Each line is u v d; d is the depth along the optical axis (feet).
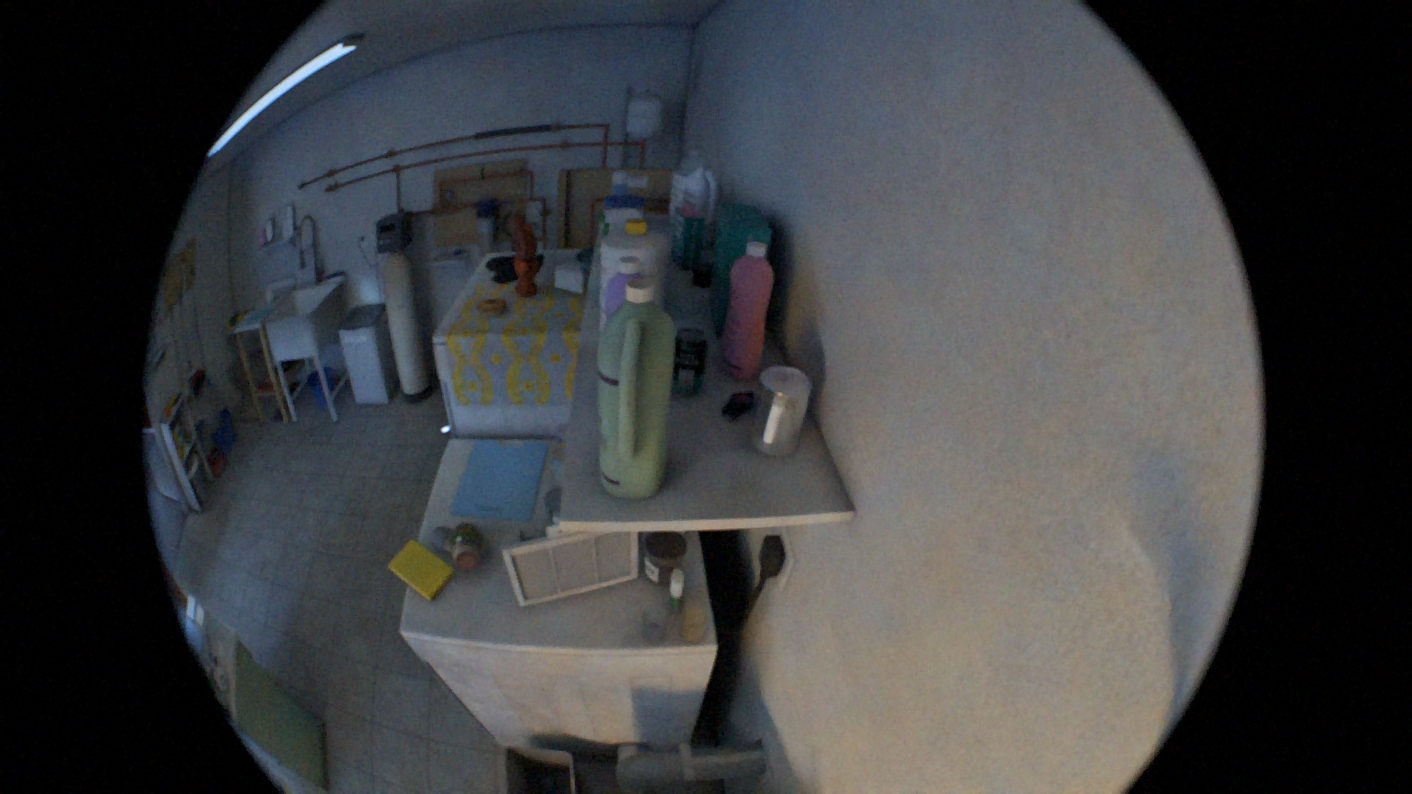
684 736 4.619
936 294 1.602
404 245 8.060
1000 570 1.235
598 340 3.276
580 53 7.244
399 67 6.223
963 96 1.193
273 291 8.333
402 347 9.210
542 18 5.562
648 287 1.833
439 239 9.039
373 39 3.167
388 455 8.675
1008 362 1.242
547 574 3.250
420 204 8.496
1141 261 0.648
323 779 2.873
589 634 3.230
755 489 2.340
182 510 5.081
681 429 2.633
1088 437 0.911
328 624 5.391
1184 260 0.479
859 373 2.252
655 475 2.171
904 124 1.619
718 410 2.794
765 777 3.339
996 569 1.255
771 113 3.316
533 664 3.211
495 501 4.069
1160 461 0.639
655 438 2.039
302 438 8.540
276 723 2.496
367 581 6.319
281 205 7.079
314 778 2.619
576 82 7.649
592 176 6.653
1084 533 0.897
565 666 3.254
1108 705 0.604
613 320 1.883
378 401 9.838
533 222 9.100
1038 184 0.977
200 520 5.364
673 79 7.917
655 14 6.033
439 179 8.226
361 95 6.283
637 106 7.346
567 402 4.681
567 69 7.425
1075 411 0.962
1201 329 0.464
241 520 6.130
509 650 3.067
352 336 8.710
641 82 7.874
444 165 8.116
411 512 7.680
